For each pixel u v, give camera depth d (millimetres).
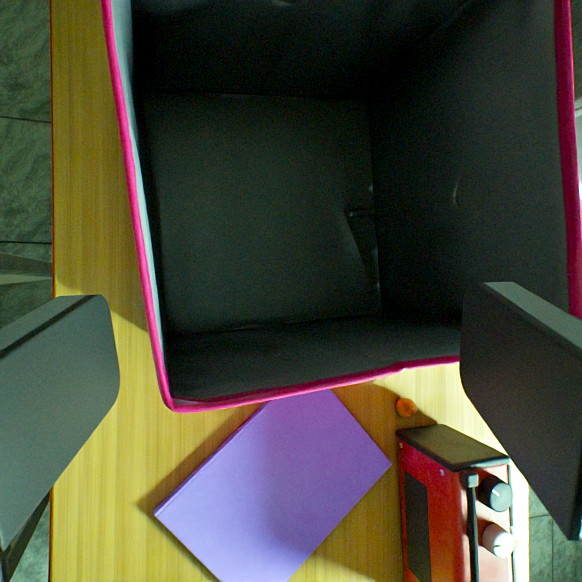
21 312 1259
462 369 87
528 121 326
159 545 494
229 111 497
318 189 531
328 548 553
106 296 474
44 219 1272
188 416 500
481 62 359
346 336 382
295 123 520
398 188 496
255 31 371
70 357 72
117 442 479
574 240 302
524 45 323
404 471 555
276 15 356
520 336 63
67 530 467
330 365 286
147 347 486
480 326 77
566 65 296
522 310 65
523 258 344
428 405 592
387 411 574
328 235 536
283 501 524
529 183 331
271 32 380
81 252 466
